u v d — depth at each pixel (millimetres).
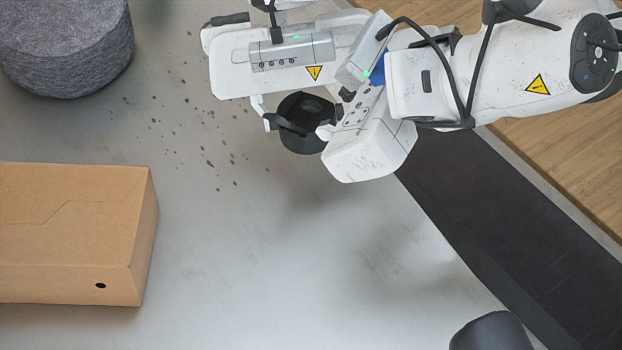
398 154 1024
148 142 1283
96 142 1283
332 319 1131
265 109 1193
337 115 1182
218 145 1279
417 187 2006
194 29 1401
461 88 970
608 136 1520
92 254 1086
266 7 1122
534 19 919
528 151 1505
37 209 1122
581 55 902
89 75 1301
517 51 926
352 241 1192
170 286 1158
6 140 1286
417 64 973
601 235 1451
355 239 1194
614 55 931
